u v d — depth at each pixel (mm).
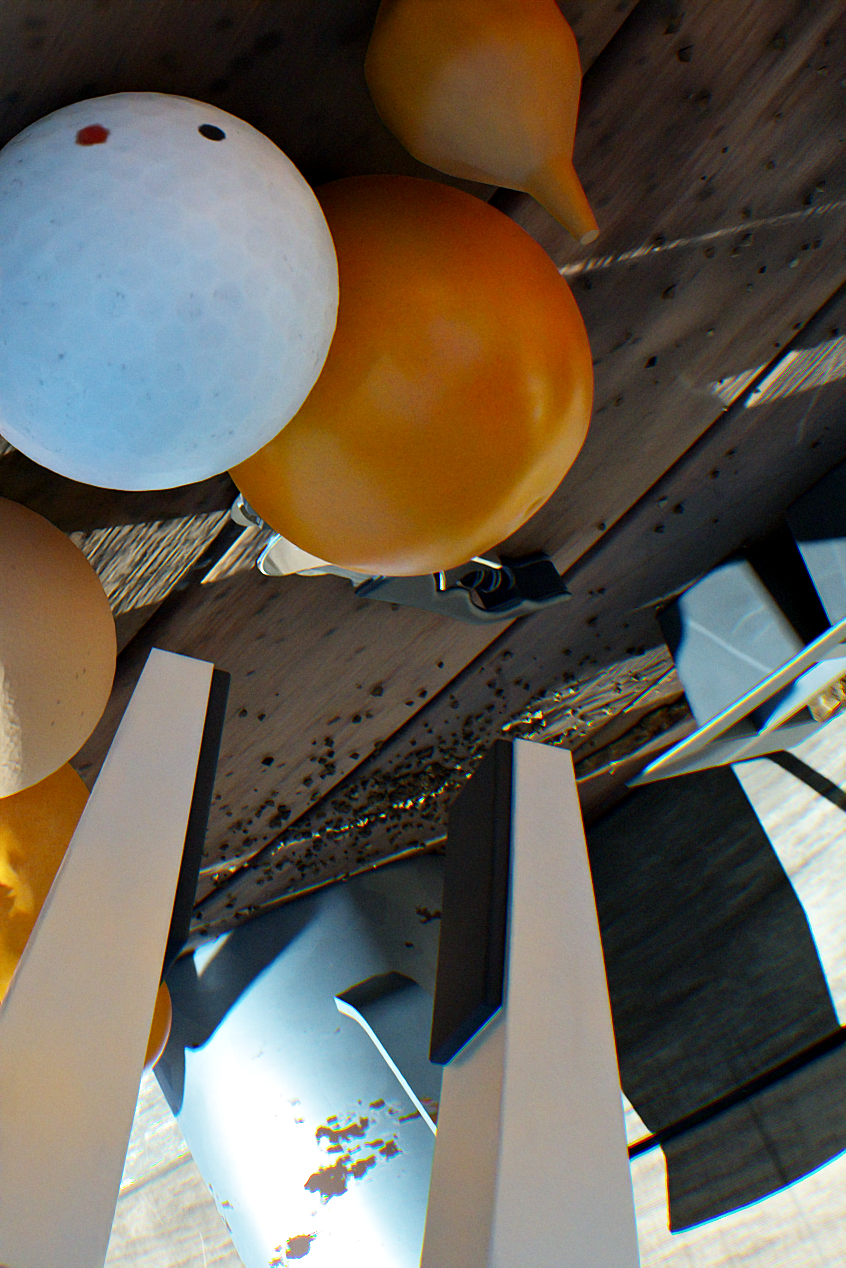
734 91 254
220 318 173
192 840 155
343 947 547
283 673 373
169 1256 991
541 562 374
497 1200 129
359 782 470
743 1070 591
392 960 545
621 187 263
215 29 199
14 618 222
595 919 154
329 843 514
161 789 158
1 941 269
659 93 246
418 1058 491
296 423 203
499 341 197
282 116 216
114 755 161
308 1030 534
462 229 204
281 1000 542
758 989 590
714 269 299
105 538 288
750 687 427
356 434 199
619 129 249
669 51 238
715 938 611
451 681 436
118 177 176
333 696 400
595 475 354
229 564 316
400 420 197
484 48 184
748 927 598
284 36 204
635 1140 634
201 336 173
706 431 369
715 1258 587
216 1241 951
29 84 195
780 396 365
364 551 208
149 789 158
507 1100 137
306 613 350
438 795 520
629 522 389
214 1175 546
